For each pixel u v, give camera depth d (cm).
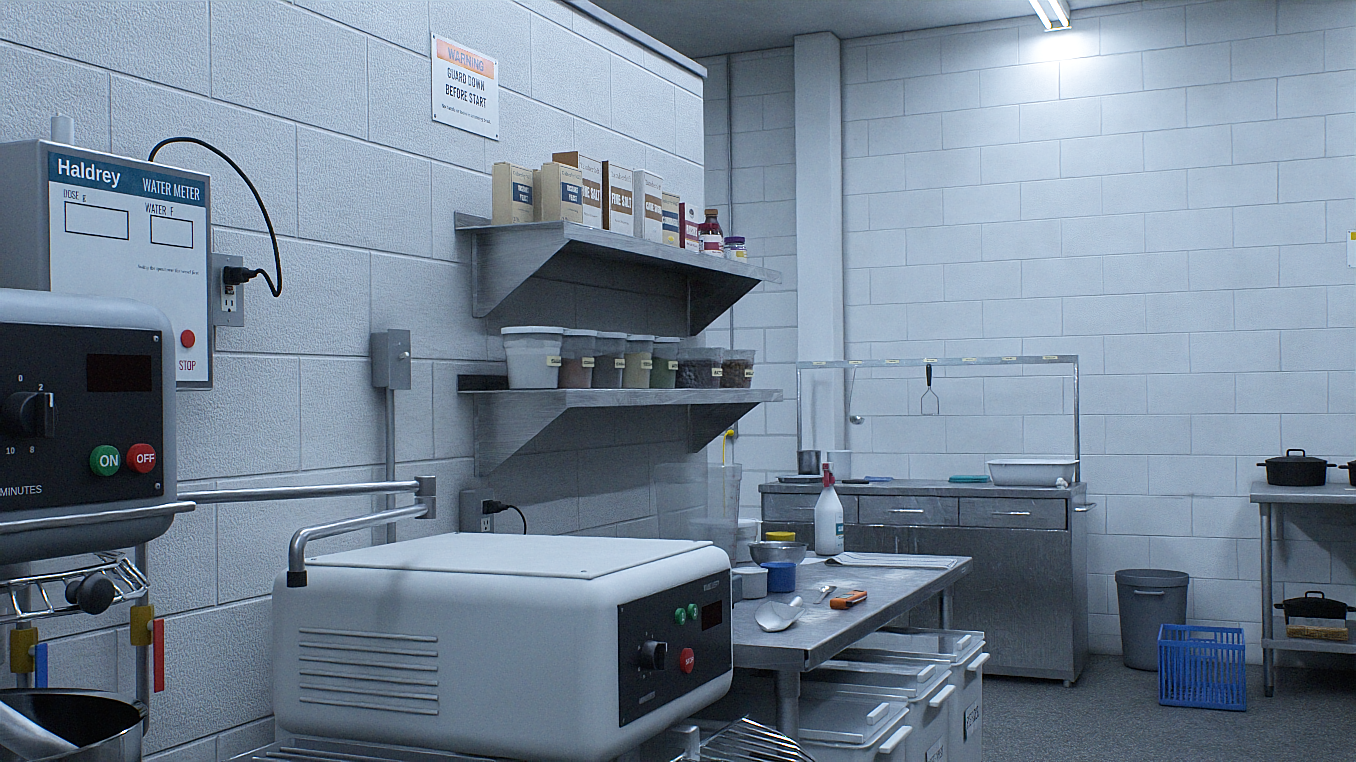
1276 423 646.4
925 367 716.3
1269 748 498.9
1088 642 648.6
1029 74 693.7
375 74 253.1
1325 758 485.0
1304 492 579.7
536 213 284.2
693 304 387.3
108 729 131.2
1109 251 677.6
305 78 234.7
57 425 109.8
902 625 631.4
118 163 179.9
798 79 724.3
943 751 306.6
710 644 225.6
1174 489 665.2
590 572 196.9
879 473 726.8
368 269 250.2
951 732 322.4
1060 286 687.5
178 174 189.7
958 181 708.8
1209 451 658.6
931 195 714.7
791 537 375.0
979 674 346.3
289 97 230.8
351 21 246.7
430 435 267.9
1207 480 659.0
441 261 272.3
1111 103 677.1
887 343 724.8
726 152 763.1
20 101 181.3
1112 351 677.1
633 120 355.8
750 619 268.9
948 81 710.9
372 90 252.1
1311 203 640.0
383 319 254.2
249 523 220.3
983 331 703.6
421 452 265.0
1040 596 605.3
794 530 653.3
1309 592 608.5
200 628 210.0
